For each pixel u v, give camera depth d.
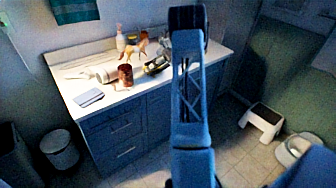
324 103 1.522
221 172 1.560
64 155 1.377
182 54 0.505
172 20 0.505
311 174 0.263
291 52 1.579
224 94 2.330
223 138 1.823
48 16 1.036
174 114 0.456
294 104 1.725
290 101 1.745
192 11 0.500
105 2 1.181
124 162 1.421
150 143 1.492
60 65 1.180
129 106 1.098
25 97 1.201
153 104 1.223
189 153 0.420
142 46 1.194
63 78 1.082
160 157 1.633
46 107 1.329
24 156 1.148
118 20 1.301
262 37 1.732
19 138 1.125
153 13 1.445
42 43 1.091
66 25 1.116
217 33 1.590
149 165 1.572
